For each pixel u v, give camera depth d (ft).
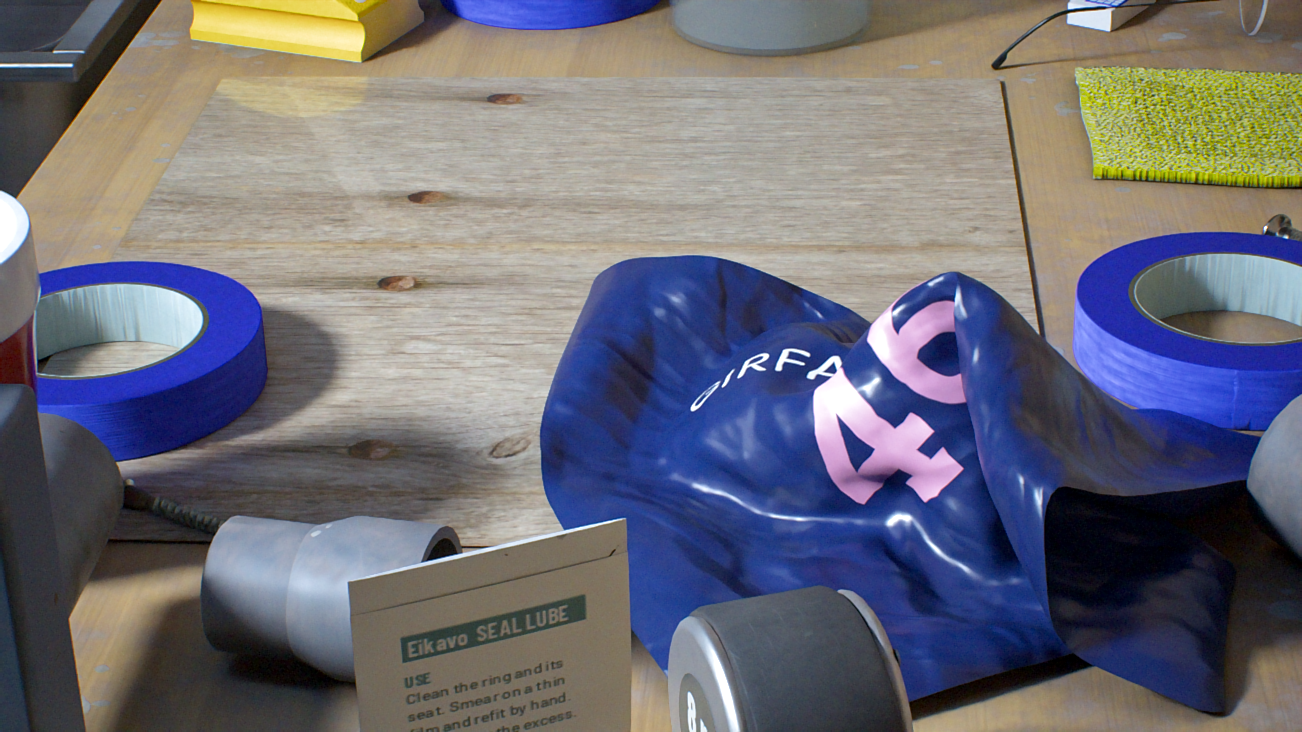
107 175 3.705
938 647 2.462
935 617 2.532
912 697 2.431
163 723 2.457
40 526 1.757
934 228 3.454
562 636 1.739
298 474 2.881
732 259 3.378
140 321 3.180
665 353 3.007
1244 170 3.587
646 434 2.924
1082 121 3.811
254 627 2.459
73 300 3.155
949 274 2.625
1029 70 4.010
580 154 3.719
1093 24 4.173
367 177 3.658
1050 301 3.257
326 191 3.615
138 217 3.548
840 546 2.650
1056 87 3.941
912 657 2.453
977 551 2.625
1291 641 2.542
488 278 3.341
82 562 2.382
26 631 1.731
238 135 3.817
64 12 5.566
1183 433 2.828
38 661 1.754
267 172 3.684
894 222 3.475
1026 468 2.428
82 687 2.515
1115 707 2.447
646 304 3.030
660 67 4.056
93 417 2.883
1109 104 3.821
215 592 2.461
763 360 2.828
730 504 2.780
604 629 1.751
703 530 2.680
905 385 2.624
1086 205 3.529
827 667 2.092
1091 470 2.474
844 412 2.646
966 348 2.575
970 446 2.613
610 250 3.412
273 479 2.872
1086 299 3.077
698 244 3.423
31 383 2.615
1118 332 2.995
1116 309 3.051
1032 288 3.293
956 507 2.624
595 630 1.748
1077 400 2.599
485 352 3.147
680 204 3.546
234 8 4.179
